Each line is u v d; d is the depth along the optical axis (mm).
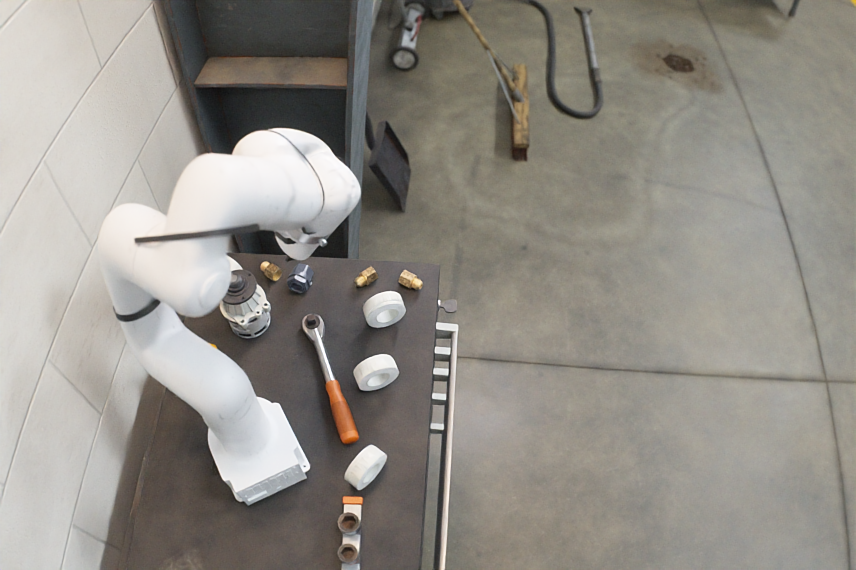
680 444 1989
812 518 1803
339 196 766
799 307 2305
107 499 974
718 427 2020
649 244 2473
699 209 2591
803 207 2628
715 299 2324
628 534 1820
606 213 2562
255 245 1634
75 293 864
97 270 926
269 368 1048
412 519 908
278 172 648
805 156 2840
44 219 762
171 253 573
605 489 1908
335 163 782
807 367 2146
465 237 2477
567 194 2617
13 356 709
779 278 2387
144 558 851
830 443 1961
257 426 830
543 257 2427
